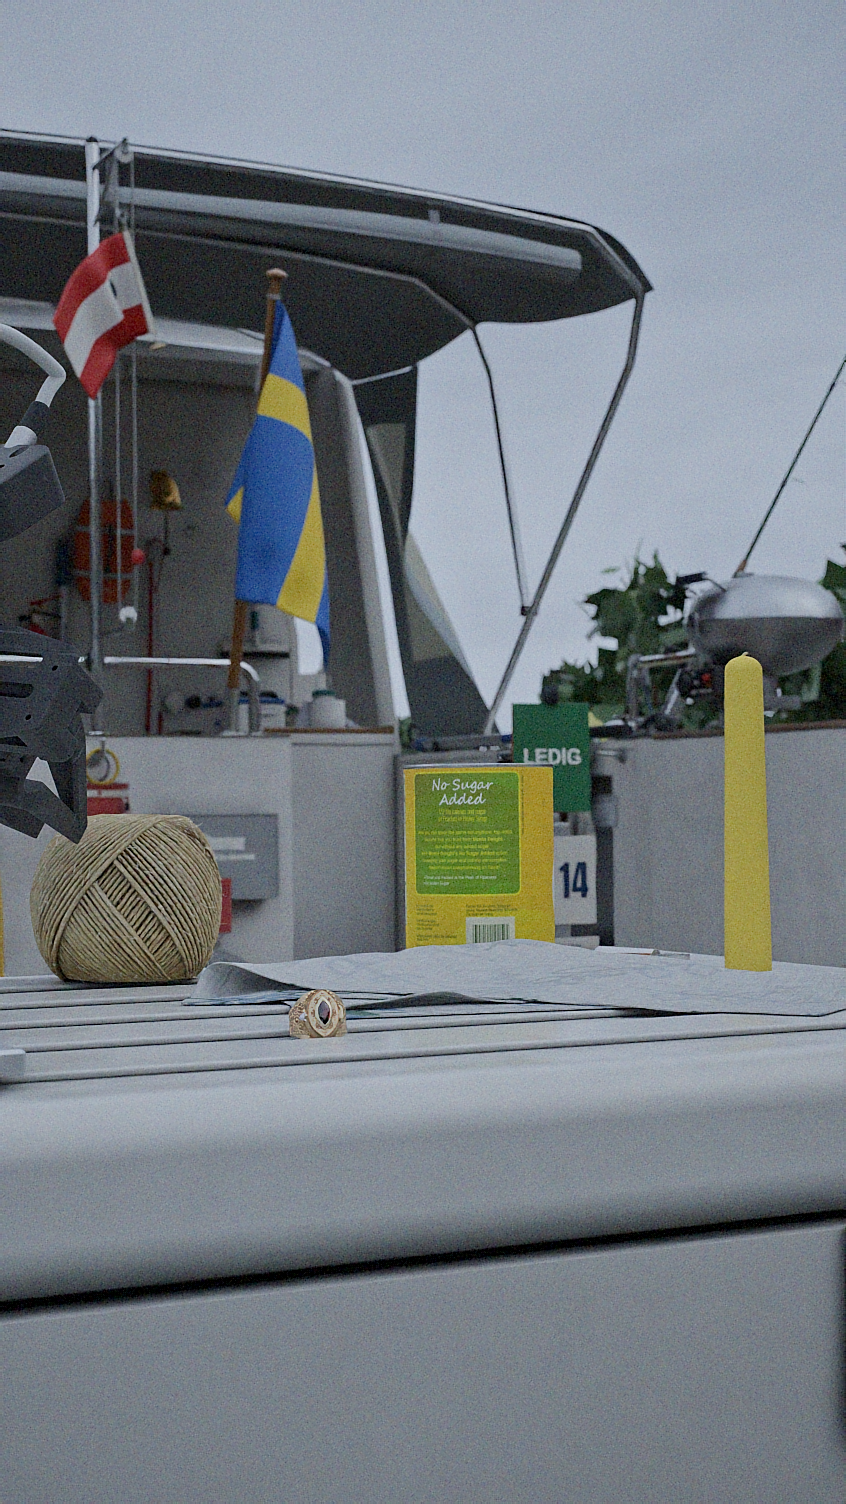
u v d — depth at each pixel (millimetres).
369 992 925
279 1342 661
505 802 1087
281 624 7328
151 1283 648
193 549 7201
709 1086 727
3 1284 624
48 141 4589
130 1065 699
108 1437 638
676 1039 784
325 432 7022
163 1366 645
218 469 7247
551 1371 701
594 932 5611
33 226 5662
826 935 4417
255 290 6199
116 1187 636
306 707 6577
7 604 6928
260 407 4247
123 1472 640
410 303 6175
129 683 7094
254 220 4764
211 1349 652
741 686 1042
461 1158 684
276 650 7279
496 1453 693
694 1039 784
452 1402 686
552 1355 702
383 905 6294
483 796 1085
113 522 6997
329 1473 668
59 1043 773
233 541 7262
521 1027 805
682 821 4861
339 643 7036
